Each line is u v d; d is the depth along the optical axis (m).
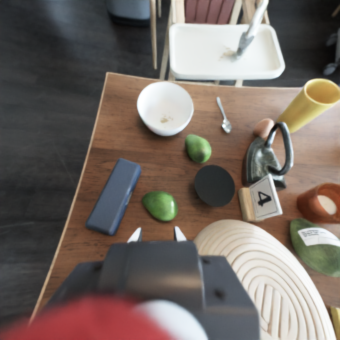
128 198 0.368
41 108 1.361
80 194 0.387
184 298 0.092
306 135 0.500
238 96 0.545
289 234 0.389
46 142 1.255
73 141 1.275
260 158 0.425
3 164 1.172
